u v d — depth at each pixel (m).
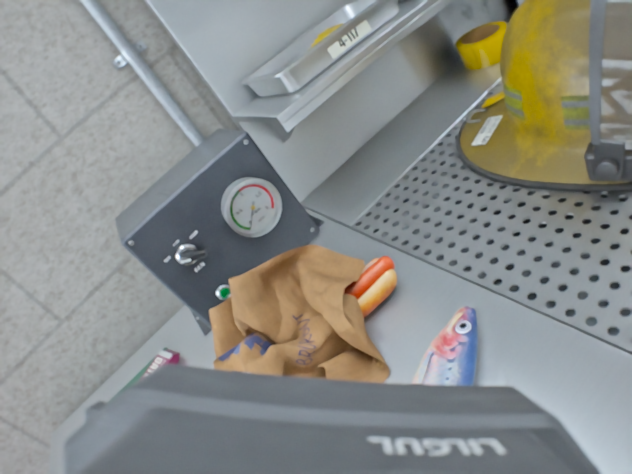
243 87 0.633
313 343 0.384
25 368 0.601
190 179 0.513
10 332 0.579
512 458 0.066
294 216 0.596
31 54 0.510
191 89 0.637
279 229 0.590
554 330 0.324
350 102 0.732
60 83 0.540
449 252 0.458
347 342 0.422
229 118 0.679
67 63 0.537
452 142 0.617
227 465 0.059
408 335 0.405
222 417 0.078
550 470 0.061
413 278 0.458
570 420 0.266
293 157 0.704
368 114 0.756
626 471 0.223
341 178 0.719
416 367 0.373
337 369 0.368
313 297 0.399
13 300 0.572
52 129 0.550
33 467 0.638
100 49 0.555
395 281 0.441
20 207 0.551
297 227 0.603
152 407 0.079
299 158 0.710
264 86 0.565
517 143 0.486
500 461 0.065
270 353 0.376
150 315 0.691
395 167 0.650
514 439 0.074
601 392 0.267
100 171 0.599
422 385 0.102
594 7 0.311
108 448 0.060
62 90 0.543
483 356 0.344
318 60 0.524
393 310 0.440
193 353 0.574
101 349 0.660
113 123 0.591
